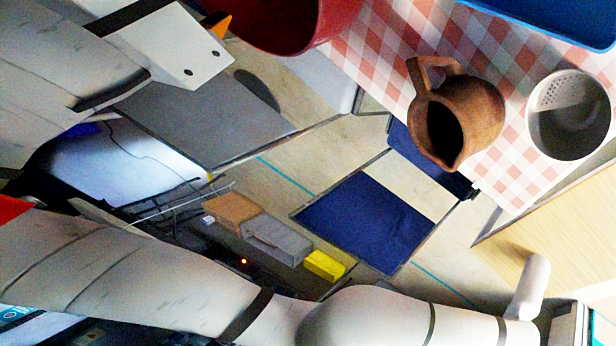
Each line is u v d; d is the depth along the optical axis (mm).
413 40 429
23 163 190
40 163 3302
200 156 675
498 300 2386
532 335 593
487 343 467
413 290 2750
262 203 2397
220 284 238
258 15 379
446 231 1911
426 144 371
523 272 769
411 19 409
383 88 502
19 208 167
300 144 1720
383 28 430
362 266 2703
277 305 287
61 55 183
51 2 184
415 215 932
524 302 664
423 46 431
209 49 261
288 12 403
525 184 561
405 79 478
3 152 179
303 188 2051
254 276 4006
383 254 823
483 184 594
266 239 2386
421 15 402
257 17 377
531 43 387
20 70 171
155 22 222
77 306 180
